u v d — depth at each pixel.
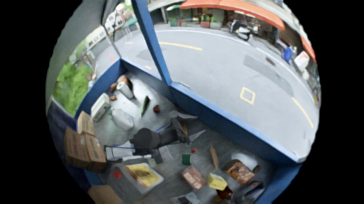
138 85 1.081
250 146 0.397
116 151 0.233
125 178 0.232
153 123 0.750
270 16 1.406
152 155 0.453
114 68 1.141
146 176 0.362
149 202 0.284
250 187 0.214
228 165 0.431
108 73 1.082
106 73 1.048
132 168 0.352
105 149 0.232
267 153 0.285
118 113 0.627
